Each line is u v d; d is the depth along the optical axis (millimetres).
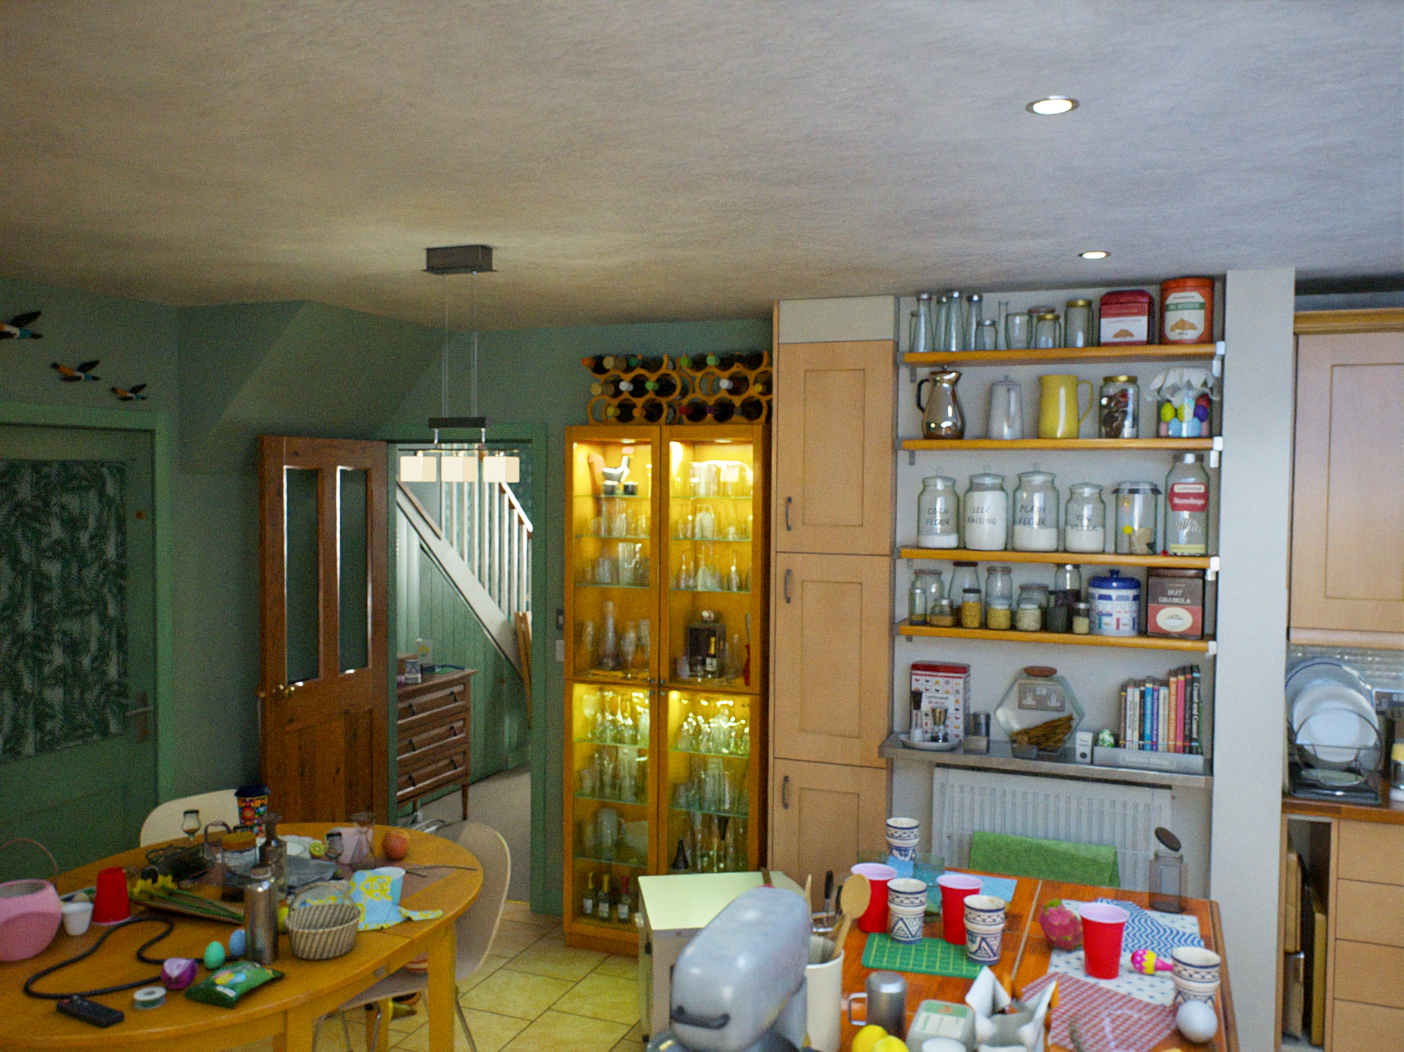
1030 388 3828
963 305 3896
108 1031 2318
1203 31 1605
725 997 1426
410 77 1818
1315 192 2488
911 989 2172
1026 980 2215
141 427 4193
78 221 2880
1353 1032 3431
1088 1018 2058
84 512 3978
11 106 1980
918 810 4010
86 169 2386
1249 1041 3462
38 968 2610
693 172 2369
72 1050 2366
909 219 2779
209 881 3175
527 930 4769
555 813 4930
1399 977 3383
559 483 4868
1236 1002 3471
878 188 2486
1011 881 2755
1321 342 3542
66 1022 2354
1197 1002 1985
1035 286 3719
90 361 3968
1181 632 3519
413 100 1930
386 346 4718
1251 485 3407
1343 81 1800
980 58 1715
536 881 4958
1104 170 2326
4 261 3436
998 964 2288
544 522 4883
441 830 6103
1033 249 3126
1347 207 2620
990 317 3866
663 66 1760
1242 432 3411
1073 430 3640
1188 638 3512
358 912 2756
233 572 4641
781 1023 1629
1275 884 3421
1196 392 3649
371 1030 3609
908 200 2590
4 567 3710
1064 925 2328
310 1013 2579
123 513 4119
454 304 4218
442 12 1562
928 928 2468
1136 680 3713
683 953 1485
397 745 5683
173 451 4344
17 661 3758
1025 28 1600
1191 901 2641
